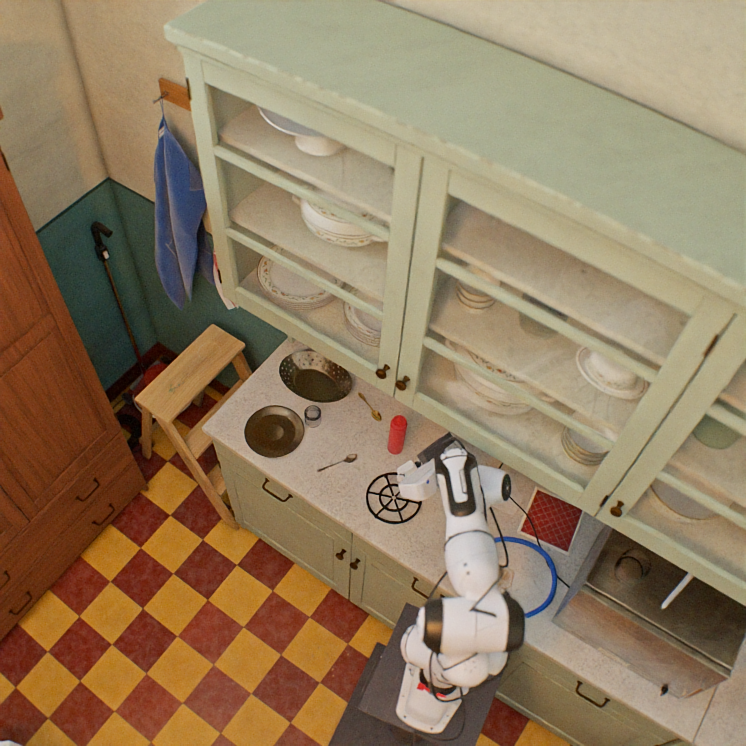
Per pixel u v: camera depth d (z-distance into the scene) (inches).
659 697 77.19
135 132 94.93
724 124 48.64
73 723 103.87
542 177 45.42
